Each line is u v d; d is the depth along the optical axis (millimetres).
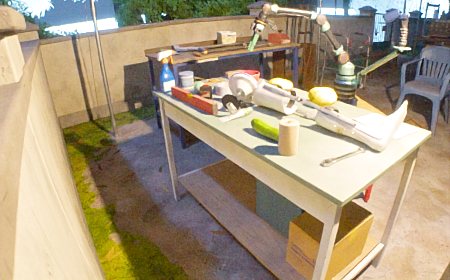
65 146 2530
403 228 1489
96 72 3153
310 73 3869
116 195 1931
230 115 1117
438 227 1458
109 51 3157
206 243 1510
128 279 1283
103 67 2504
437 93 2449
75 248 670
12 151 270
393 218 1120
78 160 2413
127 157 2437
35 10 13582
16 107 381
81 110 3198
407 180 1024
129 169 2251
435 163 2095
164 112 1589
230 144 1072
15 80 541
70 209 897
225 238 1540
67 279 407
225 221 1418
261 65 3493
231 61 4230
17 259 224
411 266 1242
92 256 1060
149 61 2659
